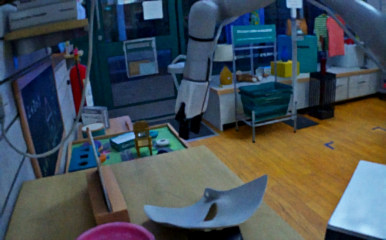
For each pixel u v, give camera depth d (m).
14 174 0.555
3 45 0.592
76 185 0.568
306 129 2.850
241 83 3.055
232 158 2.389
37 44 0.702
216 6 0.721
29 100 0.776
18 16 0.612
